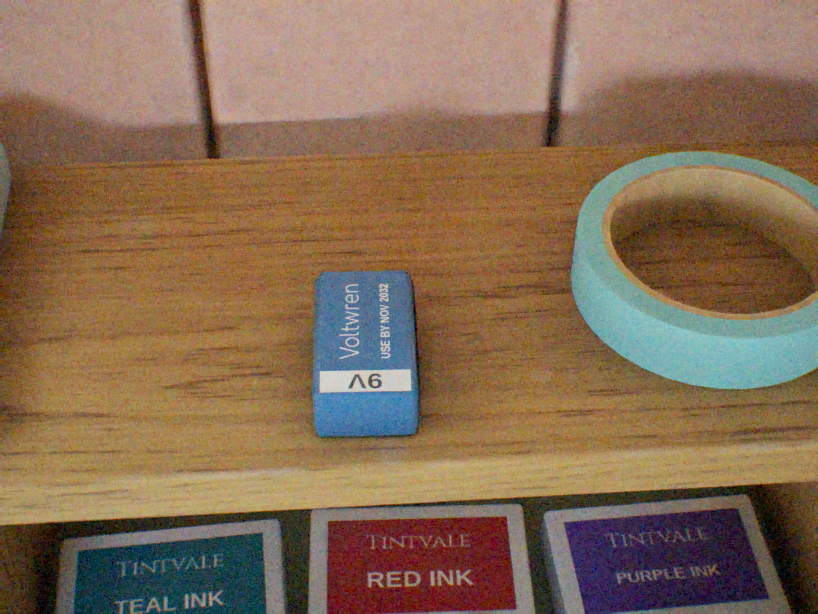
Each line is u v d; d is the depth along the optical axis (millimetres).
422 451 338
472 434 343
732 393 355
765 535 512
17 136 447
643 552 483
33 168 422
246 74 437
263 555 479
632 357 361
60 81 434
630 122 464
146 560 477
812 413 350
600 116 461
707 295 383
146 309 375
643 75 451
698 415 349
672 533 489
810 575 468
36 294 379
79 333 368
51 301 377
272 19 423
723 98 460
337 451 338
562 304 379
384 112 452
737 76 454
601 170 426
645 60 446
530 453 338
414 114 453
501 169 426
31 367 358
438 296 381
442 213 409
